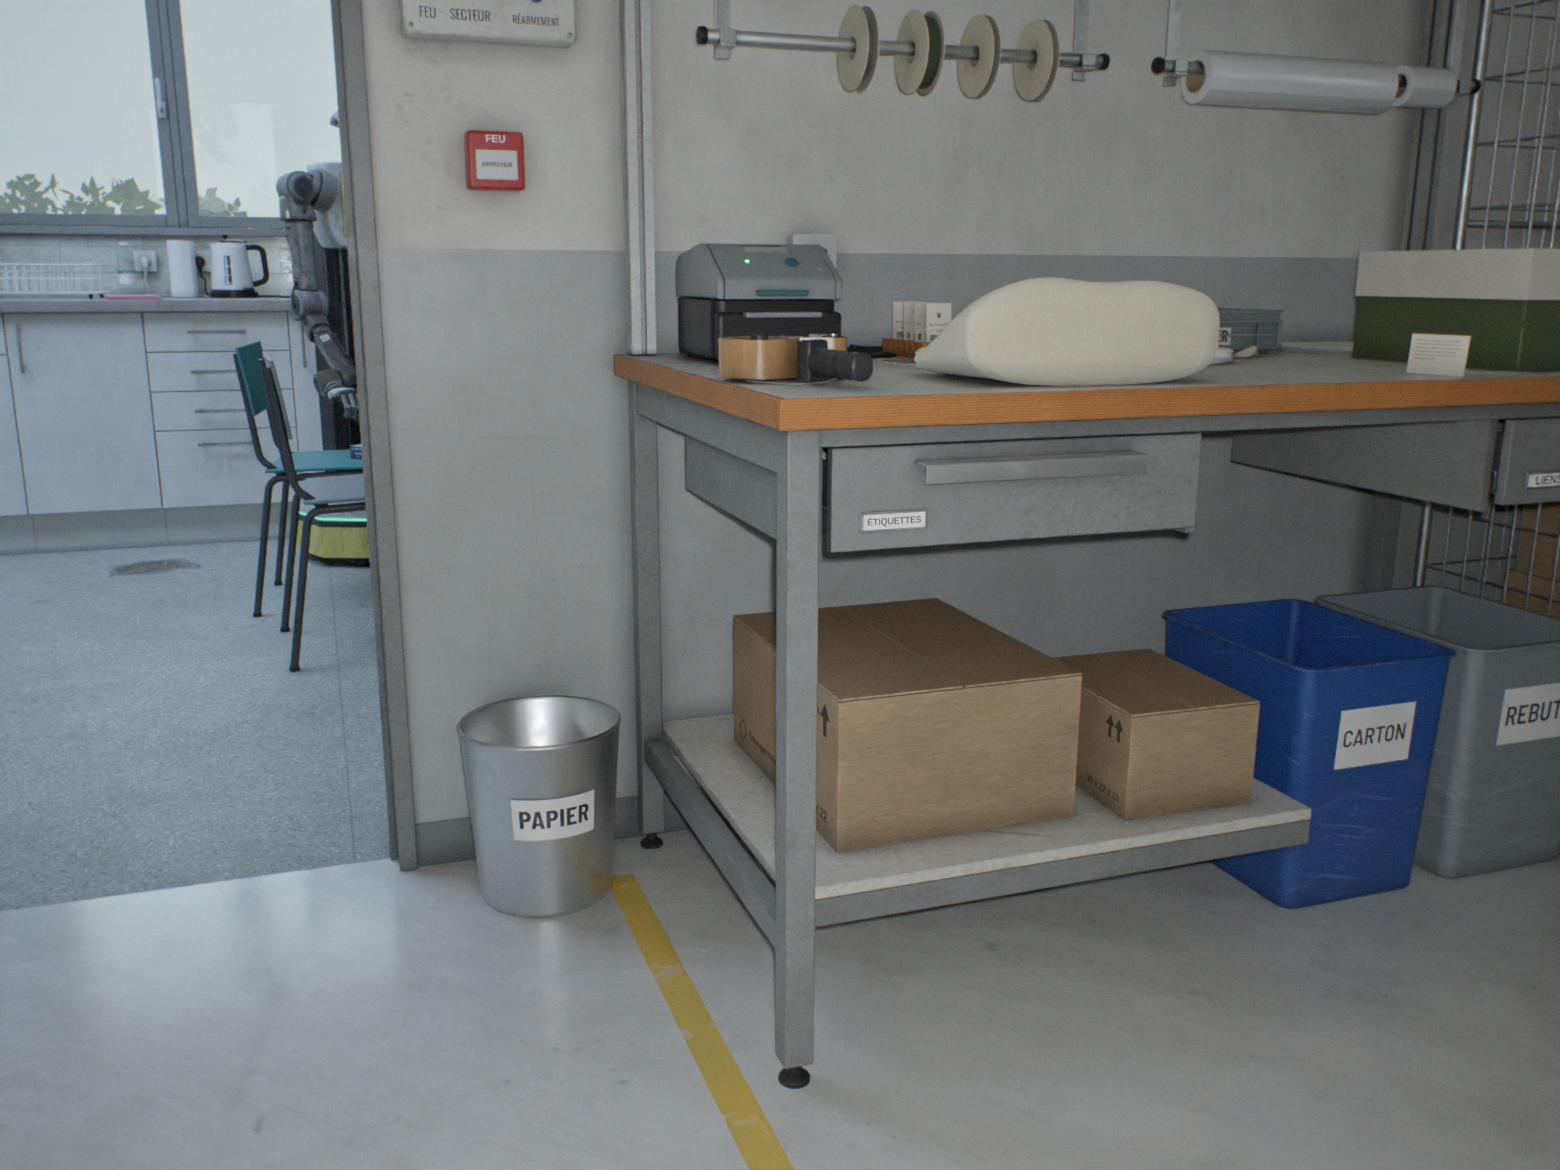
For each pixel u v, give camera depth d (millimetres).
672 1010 1855
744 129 2211
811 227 2288
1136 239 2508
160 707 3133
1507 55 2574
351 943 2037
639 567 2251
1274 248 2617
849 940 2053
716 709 2428
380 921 2106
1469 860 2267
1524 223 2753
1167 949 2030
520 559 2243
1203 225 2551
